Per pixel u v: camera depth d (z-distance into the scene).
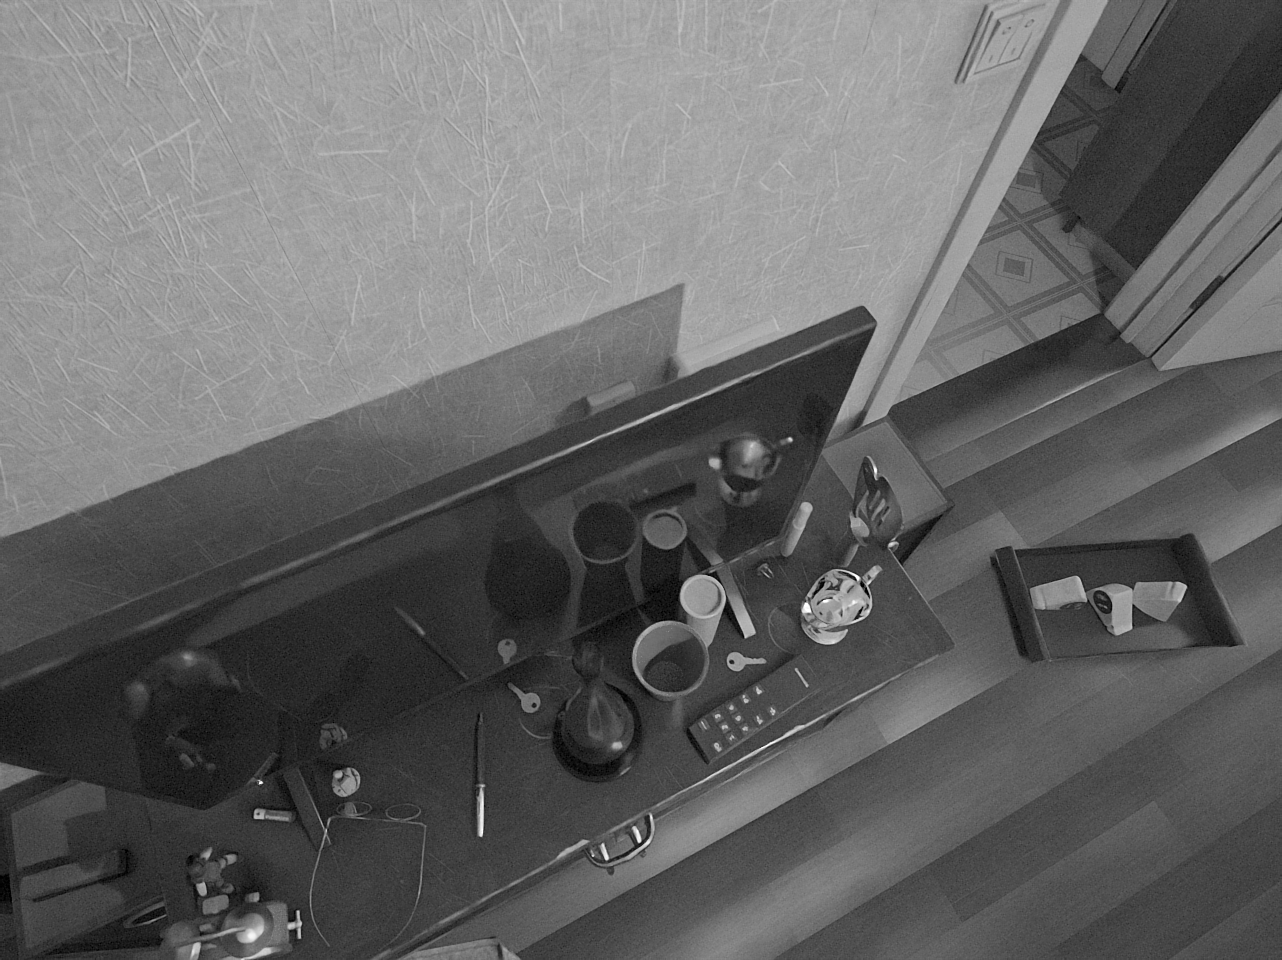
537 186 0.671
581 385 0.946
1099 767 1.521
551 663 0.979
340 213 0.605
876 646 0.995
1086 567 1.708
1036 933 1.386
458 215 0.658
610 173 0.697
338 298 0.671
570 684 0.967
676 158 0.718
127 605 0.521
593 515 0.691
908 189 0.927
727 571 0.991
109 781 0.680
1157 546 1.732
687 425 0.634
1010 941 1.380
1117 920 1.397
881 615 1.014
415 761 0.922
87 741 0.603
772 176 0.799
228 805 0.896
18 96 0.448
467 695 0.959
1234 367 1.985
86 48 0.445
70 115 0.468
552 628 0.885
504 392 0.887
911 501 1.274
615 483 0.659
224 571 0.533
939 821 1.471
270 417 0.749
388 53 0.524
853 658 0.987
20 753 0.571
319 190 0.581
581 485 0.634
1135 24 2.366
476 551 0.644
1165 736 1.550
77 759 0.619
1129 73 2.451
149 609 0.520
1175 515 1.783
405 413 0.837
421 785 0.909
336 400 0.772
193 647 0.562
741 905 1.400
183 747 0.691
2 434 0.627
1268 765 1.527
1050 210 2.241
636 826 1.167
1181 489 1.815
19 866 1.006
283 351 0.691
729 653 0.988
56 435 0.652
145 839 1.023
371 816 0.893
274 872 0.864
